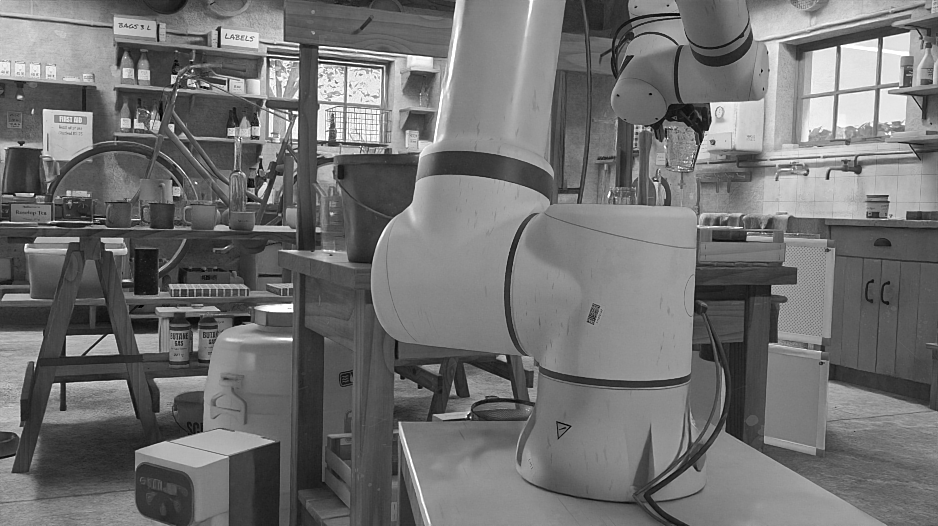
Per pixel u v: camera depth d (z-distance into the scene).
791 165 5.676
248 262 6.227
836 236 4.663
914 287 4.238
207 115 6.388
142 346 5.204
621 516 0.812
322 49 6.700
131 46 6.073
